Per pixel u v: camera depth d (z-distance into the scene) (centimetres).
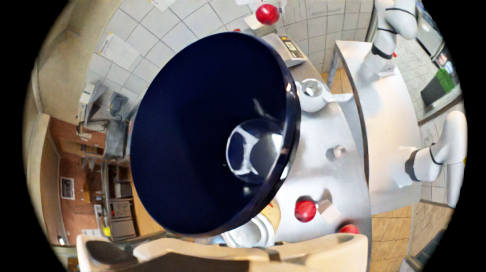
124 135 112.3
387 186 28.4
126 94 85.6
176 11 44.3
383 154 32.3
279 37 49.8
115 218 170.6
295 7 53.6
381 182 30.4
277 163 8.3
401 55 70.4
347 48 46.0
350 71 44.2
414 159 16.6
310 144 40.2
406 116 27.6
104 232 125.8
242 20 62.1
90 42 26.3
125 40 44.3
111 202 178.3
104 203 166.1
